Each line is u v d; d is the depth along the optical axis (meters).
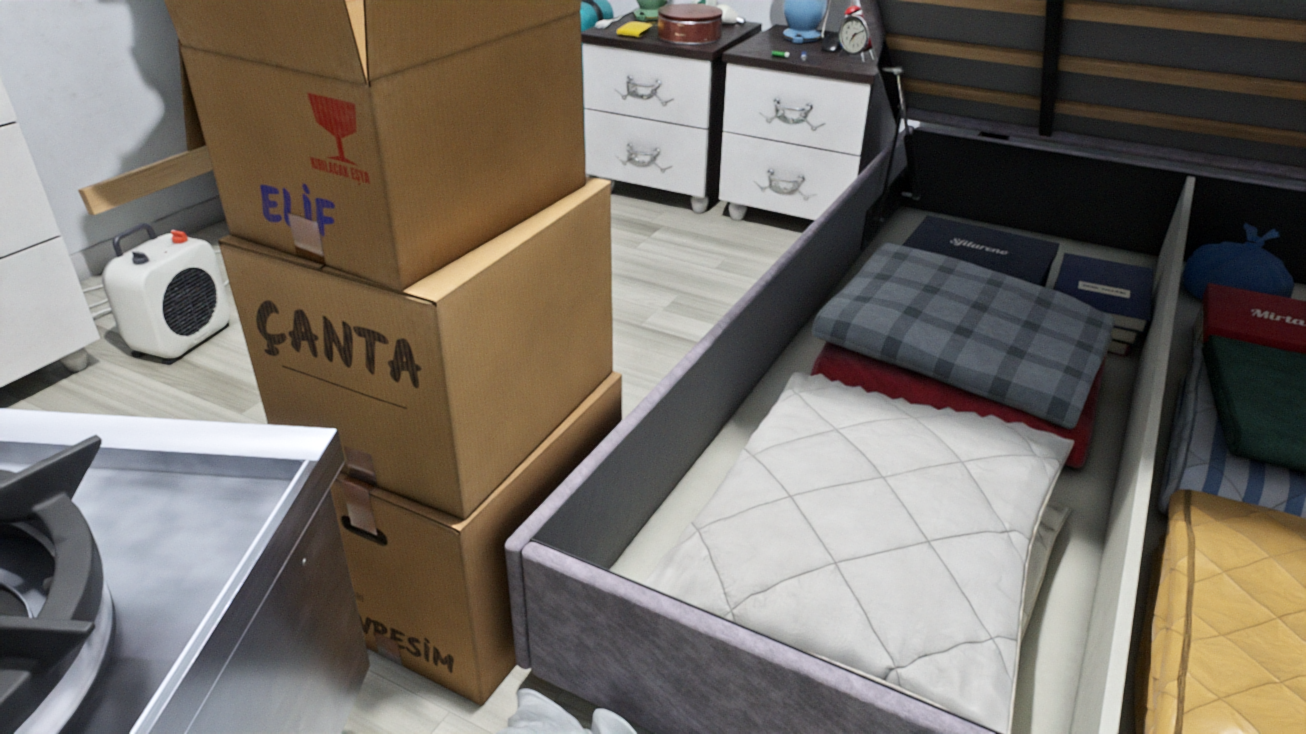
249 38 0.983
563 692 1.431
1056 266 2.530
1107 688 1.091
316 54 0.944
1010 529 1.349
